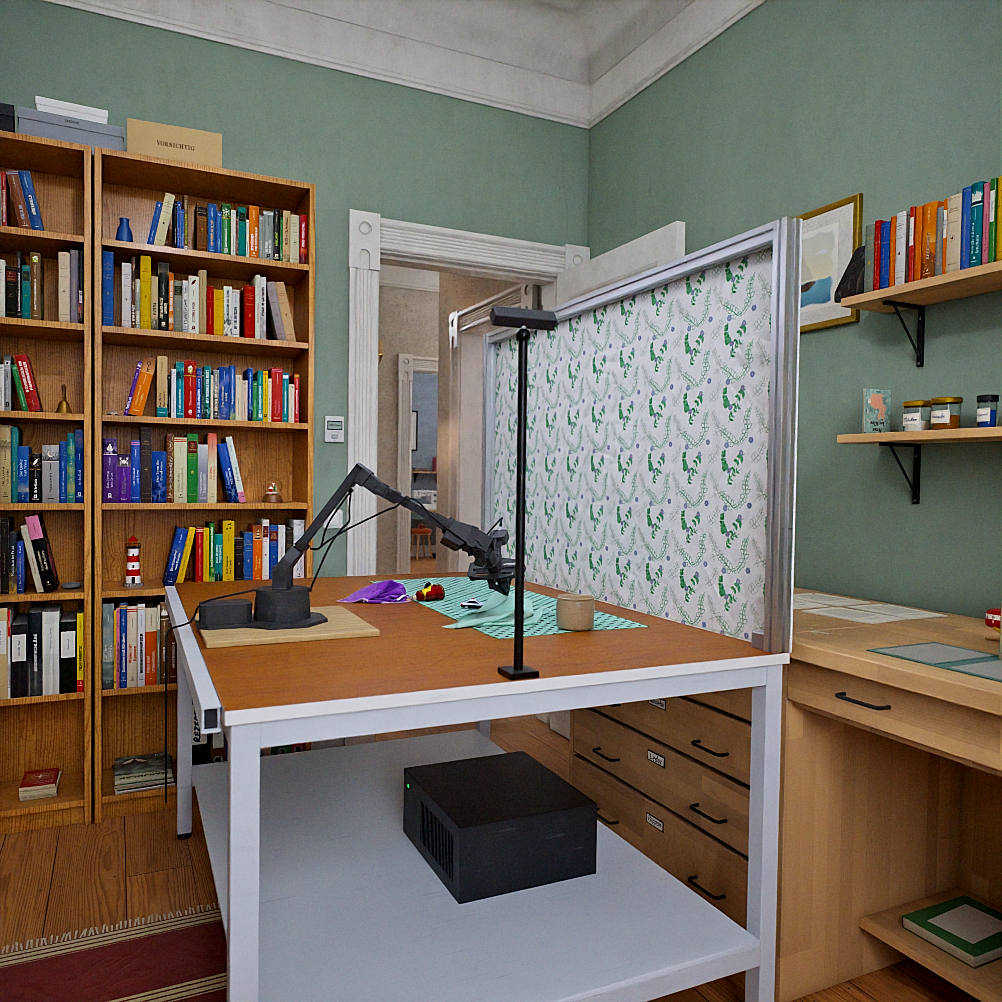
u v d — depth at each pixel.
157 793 2.908
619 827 2.493
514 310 1.480
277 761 2.804
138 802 2.906
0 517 2.927
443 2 3.549
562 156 3.922
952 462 2.249
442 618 2.111
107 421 2.815
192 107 3.192
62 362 2.997
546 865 1.976
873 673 1.609
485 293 5.103
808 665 1.812
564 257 3.924
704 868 2.132
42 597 2.731
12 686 2.707
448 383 5.673
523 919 1.821
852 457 2.555
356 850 2.146
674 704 2.248
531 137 3.846
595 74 3.902
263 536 3.075
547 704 1.508
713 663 1.659
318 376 3.442
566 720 3.806
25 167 2.895
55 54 2.983
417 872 2.031
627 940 1.744
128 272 2.847
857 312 2.524
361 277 3.491
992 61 2.147
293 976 1.602
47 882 2.412
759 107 2.926
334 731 1.339
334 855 2.116
